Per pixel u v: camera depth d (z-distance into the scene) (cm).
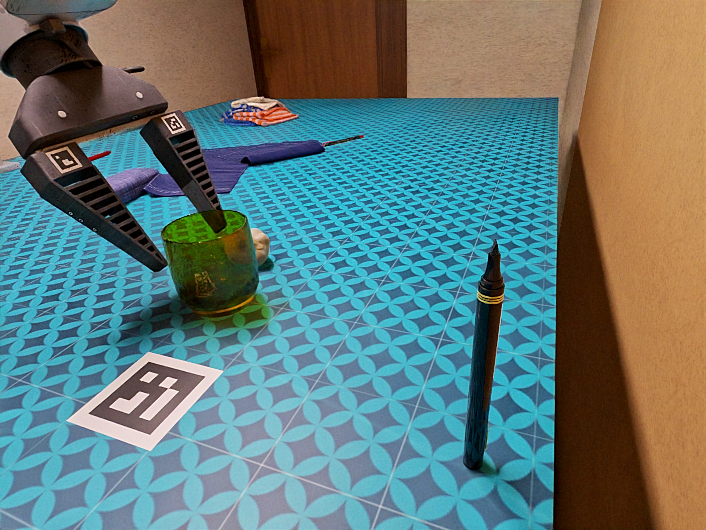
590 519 68.3
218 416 30.6
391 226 57.6
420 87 225.1
